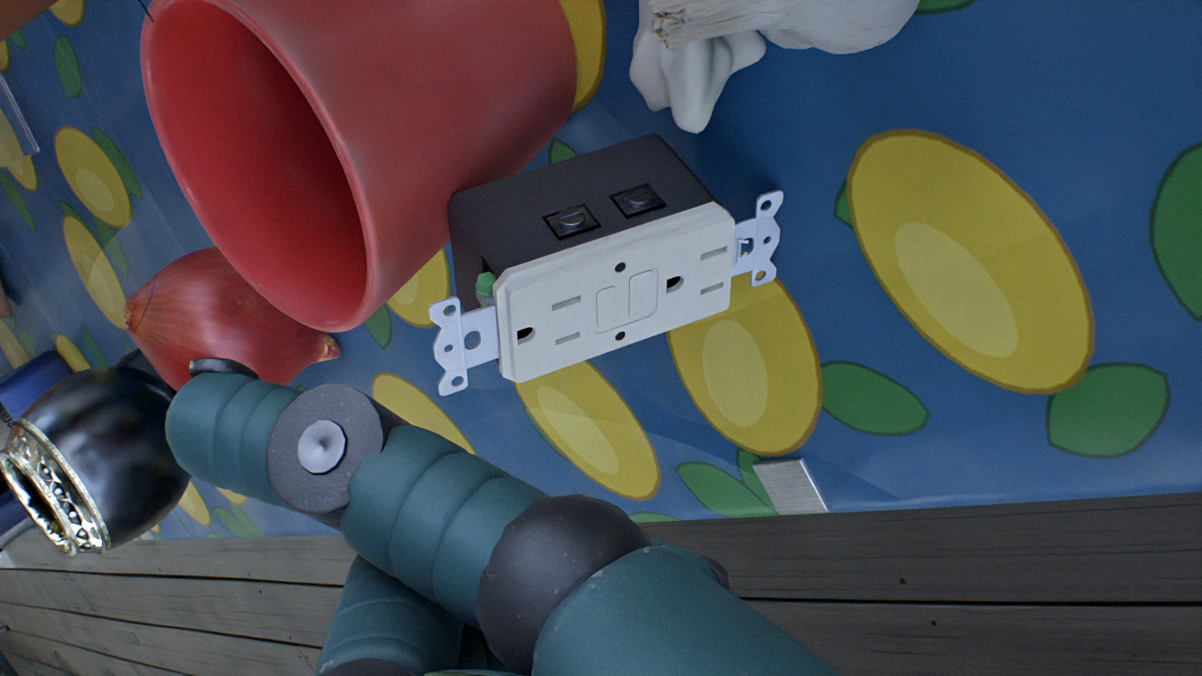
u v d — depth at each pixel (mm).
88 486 690
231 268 611
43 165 805
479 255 378
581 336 390
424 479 171
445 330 372
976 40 326
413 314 588
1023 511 1502
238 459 183
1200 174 303
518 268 370
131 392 714
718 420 478
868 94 358
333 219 450
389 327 609
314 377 691
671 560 161
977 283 366
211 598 3932
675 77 368
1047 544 1503
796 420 449
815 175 386
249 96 442
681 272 392
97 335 900
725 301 408
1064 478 381
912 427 413
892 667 1823
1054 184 333
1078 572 1492
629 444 525
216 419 185
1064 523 1468
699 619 151
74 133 744
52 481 687
